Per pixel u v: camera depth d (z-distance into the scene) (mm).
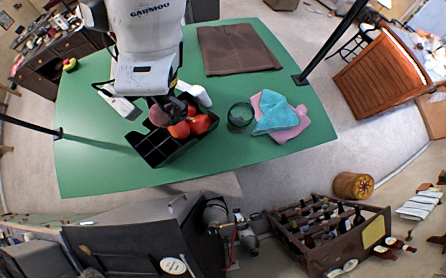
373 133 1495
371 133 1495
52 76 1227
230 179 1389
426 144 1444
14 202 1193
